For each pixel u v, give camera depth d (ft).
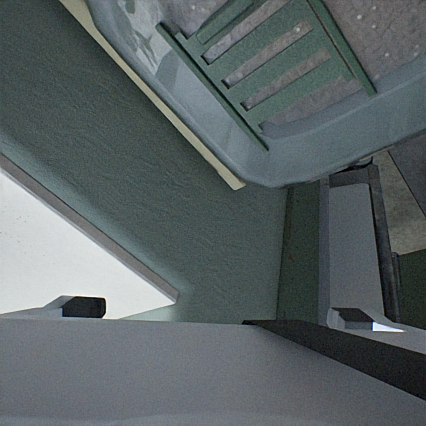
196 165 1.263
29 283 1.075
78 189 0.865
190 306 1.023
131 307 1.057
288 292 1.382
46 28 0.949
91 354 0.200
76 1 0.938
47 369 0.182
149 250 0.976
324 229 3.332
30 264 0.992
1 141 0.769
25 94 0.838
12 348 0.203
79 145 0.908
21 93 0.831
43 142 0.834
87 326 0.239
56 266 0.972
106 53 1.096
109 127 1.006
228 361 0.199
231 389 0.171
